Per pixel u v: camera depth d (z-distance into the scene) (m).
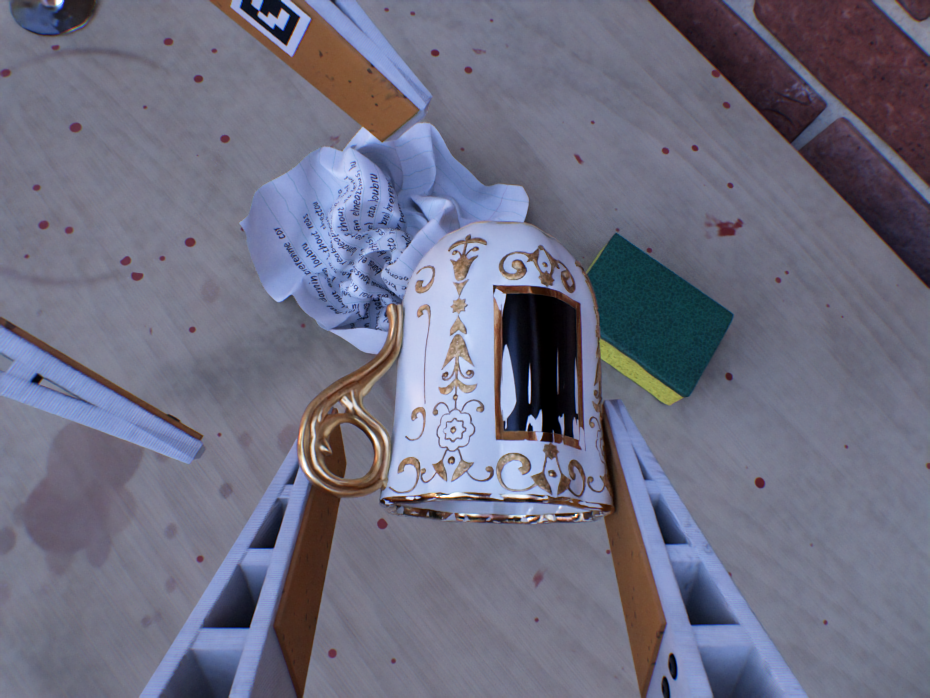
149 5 0.388
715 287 0.389
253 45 0.390
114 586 0.299
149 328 0.334
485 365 0.126
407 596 0.316
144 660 0.292
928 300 0.409
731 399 0.370
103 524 0.306
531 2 0.430
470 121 0.397
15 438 0.310
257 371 0.336
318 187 0.342
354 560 0.317
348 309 0.341
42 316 0.328
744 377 0.375
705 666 0.099
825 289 0.400
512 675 0.313
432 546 0.324
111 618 0.295
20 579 0.294
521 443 0.121
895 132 0.432
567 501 0.119
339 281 0.349
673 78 0.429
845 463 0.369
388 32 0.407
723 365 0.375
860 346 0.392
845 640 0.340
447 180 0.378
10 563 0.295
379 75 0.127
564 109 0.409
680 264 0.390
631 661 0.322
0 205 0.341
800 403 0.376
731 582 0.105
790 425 0.371
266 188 0.327
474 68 0.408
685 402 0.365
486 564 0.326
